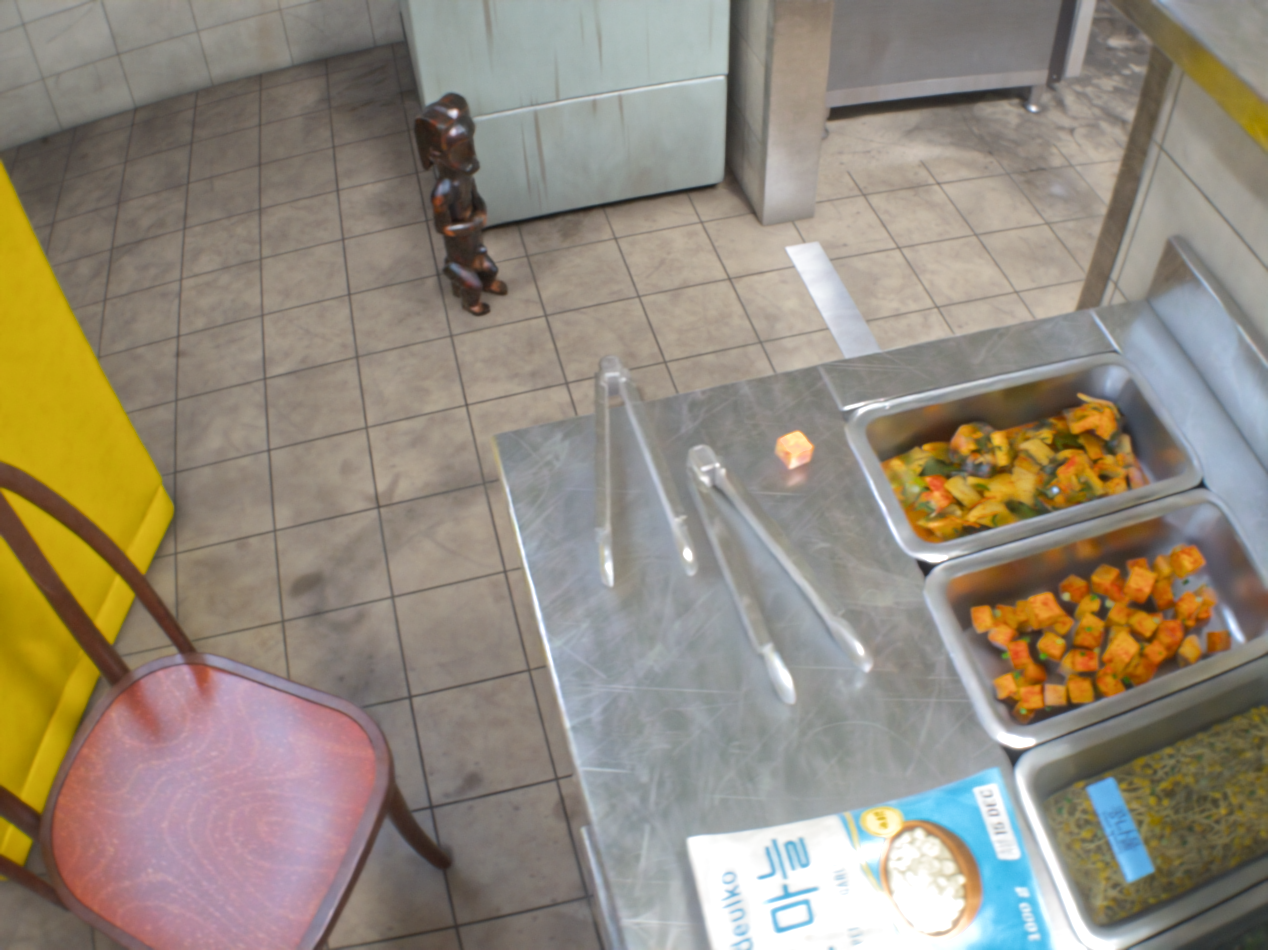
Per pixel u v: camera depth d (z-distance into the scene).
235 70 2.978
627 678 0.848
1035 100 2.743
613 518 0.942
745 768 0.798
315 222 2.545
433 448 2.099
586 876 1.581
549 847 1.611
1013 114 2.764
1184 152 0.987
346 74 2.971
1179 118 0.978
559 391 2.178
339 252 2.470
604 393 1.004
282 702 1.270
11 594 1.525
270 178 2.671
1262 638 0.835
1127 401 1.037
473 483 2.044
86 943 1.492
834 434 0.991
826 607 0.854
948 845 0.703
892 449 1.035
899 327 2.264
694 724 0.822
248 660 1.821
